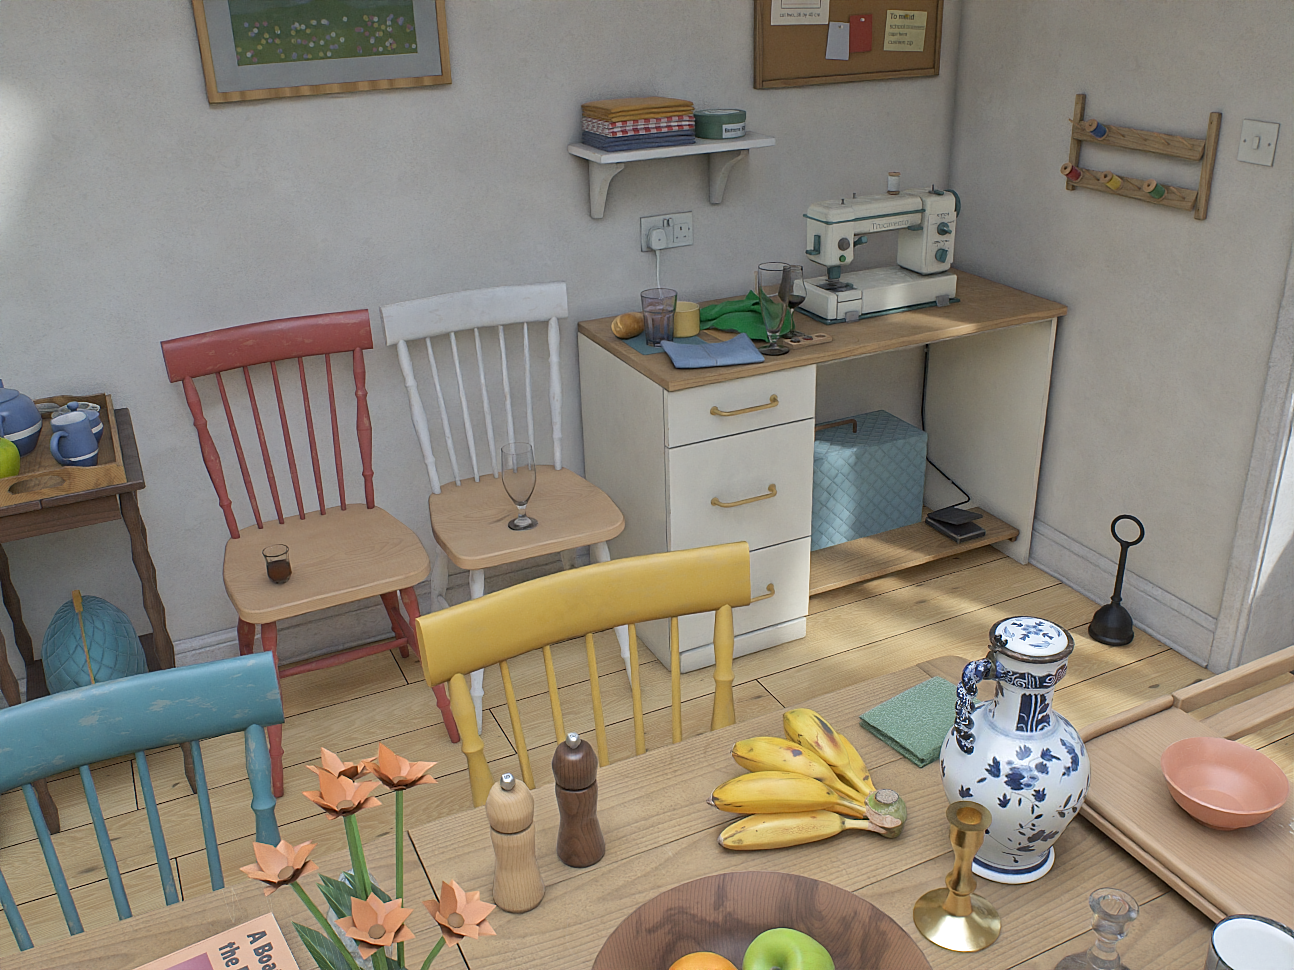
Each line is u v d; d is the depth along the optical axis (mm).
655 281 3027
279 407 2583
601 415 2921
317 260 2628
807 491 2820
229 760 2588
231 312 2586
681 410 2575
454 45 2586
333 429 2641
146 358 2542
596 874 1198
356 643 3003
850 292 2862
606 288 2972
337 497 2859
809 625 3043
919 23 3076
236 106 2435
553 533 2557
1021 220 3095
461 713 1426
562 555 2983
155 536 2695
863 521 3301
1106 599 3077
